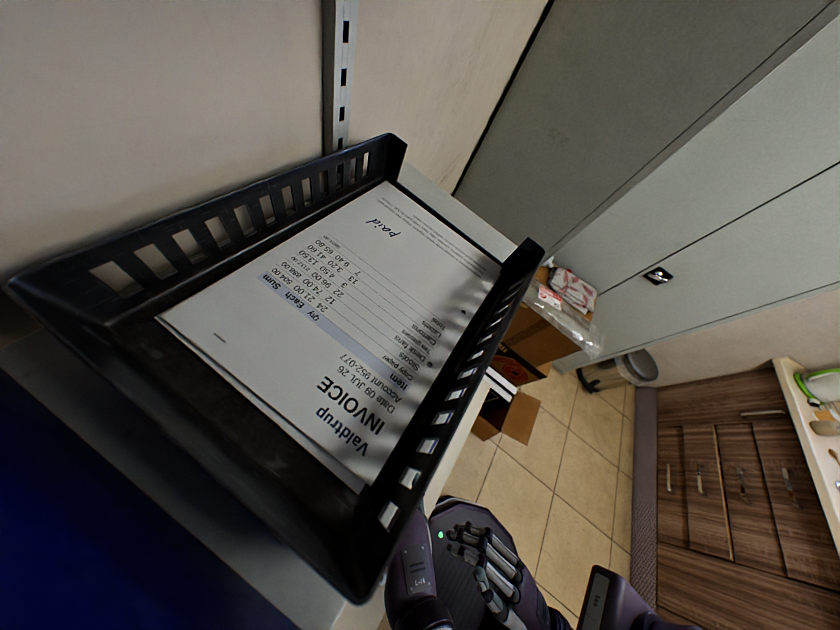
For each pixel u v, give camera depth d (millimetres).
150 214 197
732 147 880
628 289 1368
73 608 82
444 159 644
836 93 720
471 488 1452
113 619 87
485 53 461
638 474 1817
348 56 231
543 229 836
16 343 167
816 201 855
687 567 1345
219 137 201
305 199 327
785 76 745
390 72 304
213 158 208
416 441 211
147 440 166
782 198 890
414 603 260
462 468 1487
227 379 190
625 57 522
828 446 1273
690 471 1589
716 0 432
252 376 193
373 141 303
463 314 292
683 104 520
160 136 172
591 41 533
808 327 1402
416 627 240
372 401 213
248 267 233
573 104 609
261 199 272
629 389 2244
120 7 128
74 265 149
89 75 133
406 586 274
